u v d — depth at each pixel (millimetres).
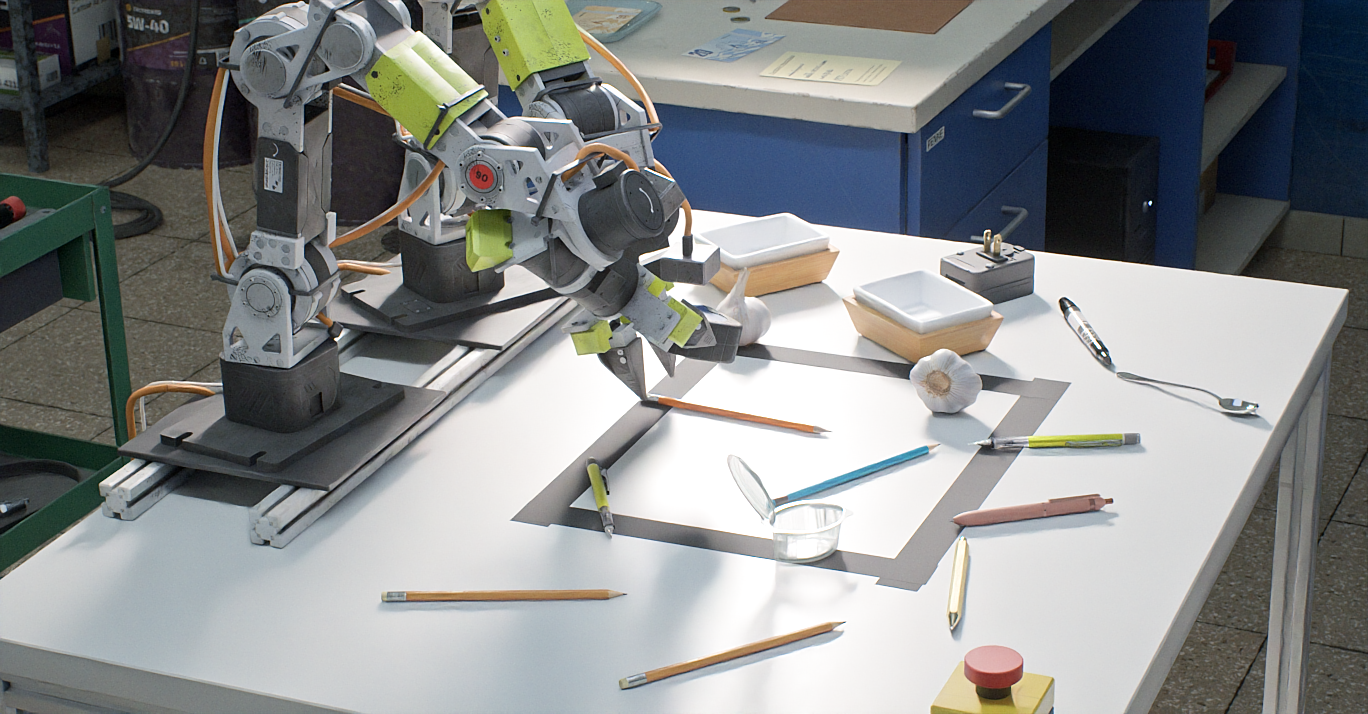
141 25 5803
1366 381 4686
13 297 3096
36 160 5887
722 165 3255
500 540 2166
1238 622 3897
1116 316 2576
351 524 2199
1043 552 2124
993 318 2483
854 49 3311
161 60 5813
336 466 2218
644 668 1969
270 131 2170
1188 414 2362
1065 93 4563
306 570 2126
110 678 2003
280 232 2203
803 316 2594
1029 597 2056
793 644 1997
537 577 2105
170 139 5883
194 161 5892
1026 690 1820
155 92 5853
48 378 4836
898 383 2440
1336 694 3701
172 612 2066
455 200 2486
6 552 3104
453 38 2418
